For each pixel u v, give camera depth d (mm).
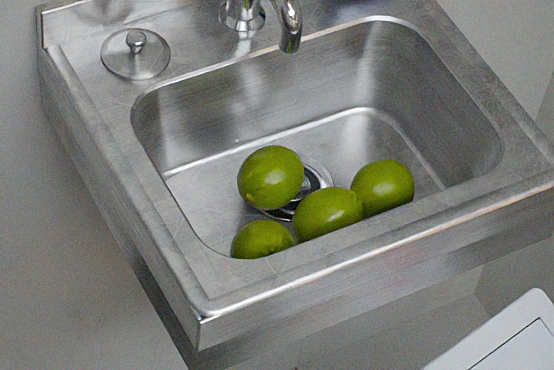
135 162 1307
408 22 1458
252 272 1243
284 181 1405
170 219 1270
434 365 1505
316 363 2221
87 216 1652
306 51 1443
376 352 2244
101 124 1330
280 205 1418
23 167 1529
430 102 1470
